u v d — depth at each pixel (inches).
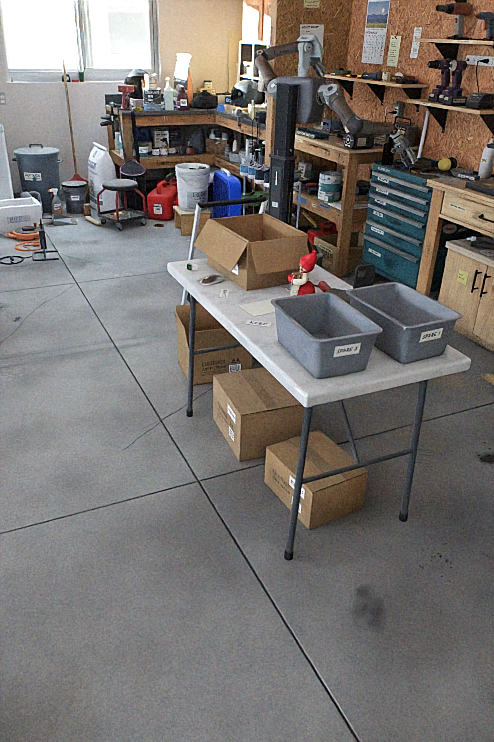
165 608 78.24
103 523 91.30
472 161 161.04
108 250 202.56
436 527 92.55
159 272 185.96
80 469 102.25
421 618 78.00
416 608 79.34
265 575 83.45
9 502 94.73
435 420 118.35
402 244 163.53
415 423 84.89
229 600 79.62
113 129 237.74
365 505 96.42
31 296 166.55
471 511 95.89
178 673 70.41
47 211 240.16
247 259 92.87
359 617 77.87
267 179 186.82
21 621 75.94
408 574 84.32
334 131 194.19
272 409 102.63
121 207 251.22
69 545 87.25
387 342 76.50
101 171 235.41
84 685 68.81
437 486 100.99
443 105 151.93
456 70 152.56
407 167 160.66
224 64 260.46
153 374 130.96
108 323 152.80
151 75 228.68
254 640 74.50
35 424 113.37
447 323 74.82
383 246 169.36
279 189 162.45
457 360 76.86
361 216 181.34
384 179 165.36
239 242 93.38
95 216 238.26
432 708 67.59
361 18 190.80
